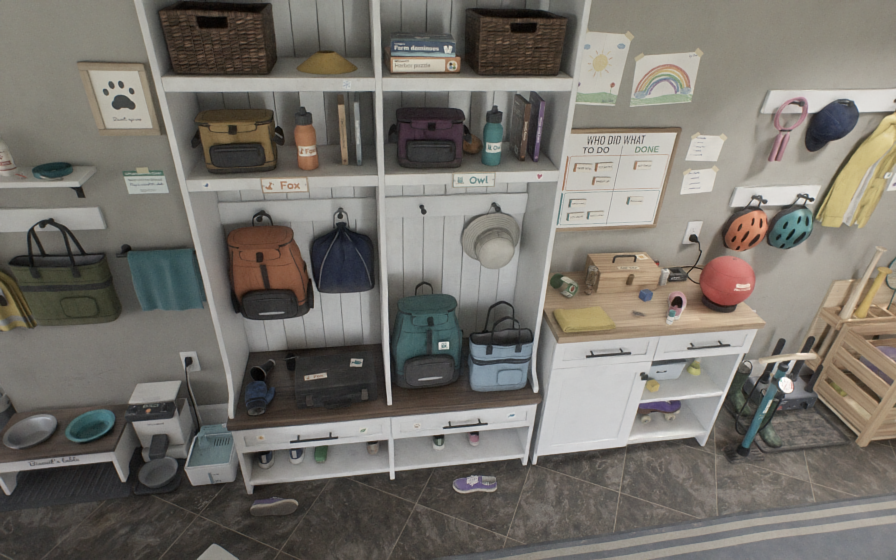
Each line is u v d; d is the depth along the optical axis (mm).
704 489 2510
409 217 2266
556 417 2421
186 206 1761
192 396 2498
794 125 2268
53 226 2048
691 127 2266
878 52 2221
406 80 1660
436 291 2486
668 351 2308
